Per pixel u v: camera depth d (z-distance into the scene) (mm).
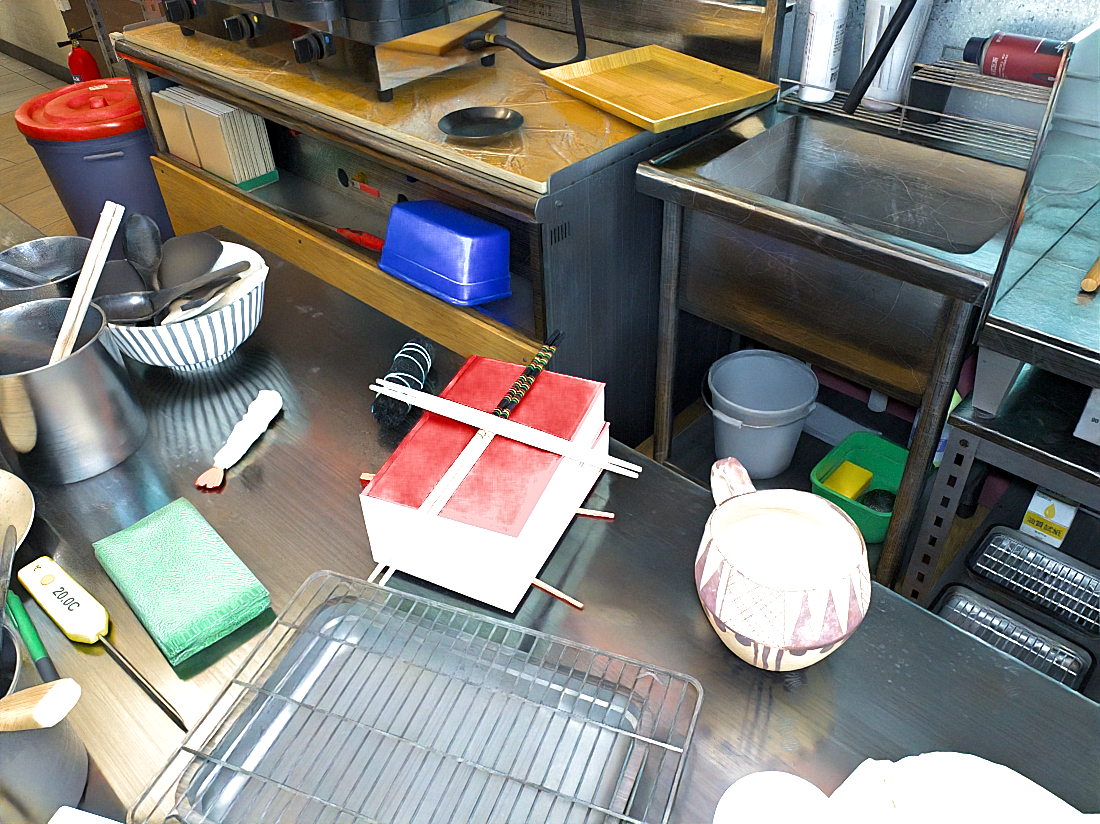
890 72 1485
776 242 1349
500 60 1818
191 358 933
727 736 609
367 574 737
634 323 1669
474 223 1628
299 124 1685
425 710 633
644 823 525
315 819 537
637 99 1569
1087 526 1598
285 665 636
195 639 673
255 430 873
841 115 1548
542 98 1628
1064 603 1463
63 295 960
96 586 738
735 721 618
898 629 675
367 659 669
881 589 706
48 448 810
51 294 952
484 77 1735
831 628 576
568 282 1464
